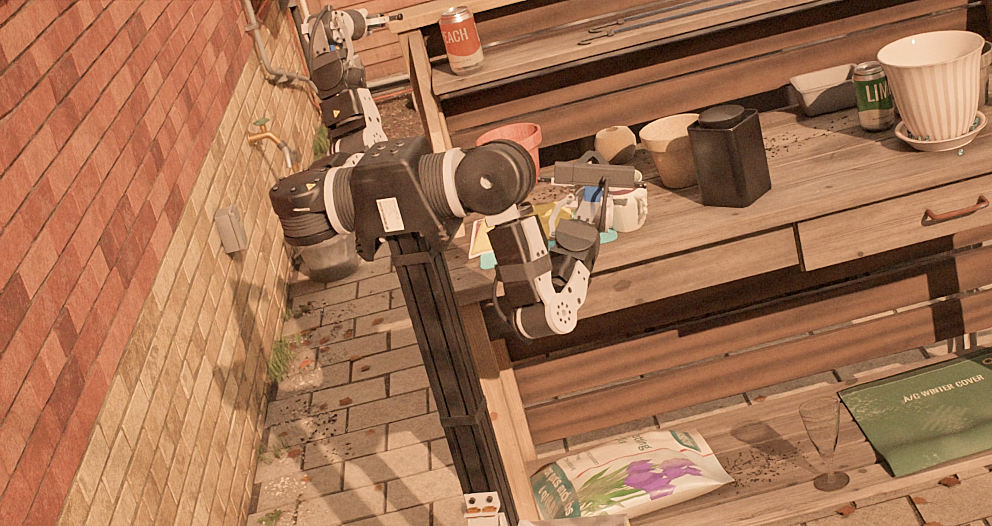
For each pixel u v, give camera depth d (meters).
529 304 2.200
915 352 3.779
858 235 2.558
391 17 2.549
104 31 3.615
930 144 2.544
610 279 2.575
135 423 3.101
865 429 2.988
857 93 2.703
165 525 3.124
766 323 3.183
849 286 3.165
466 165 2.144
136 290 3.362
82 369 2.862
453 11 2.783
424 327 2.296
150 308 3.440
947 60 2.619
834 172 2.592
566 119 2.985
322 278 5.228
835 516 3.211
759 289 3.153
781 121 2.899
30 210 2.773
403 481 3.815
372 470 3.905
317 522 3.719
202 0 4.966
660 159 2.681
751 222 2.503
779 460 2.970
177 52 4.394
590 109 2.981
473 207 2.154
